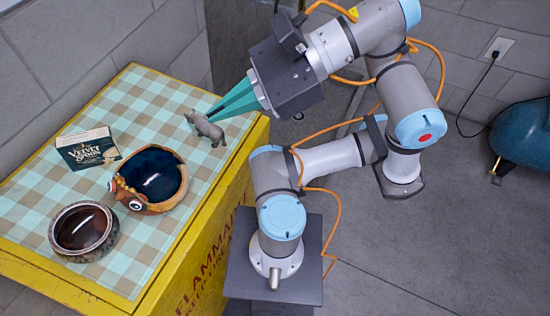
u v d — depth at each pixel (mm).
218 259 1028
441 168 2063
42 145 864
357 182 1976
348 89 2306
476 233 1854
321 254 822
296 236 656
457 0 1788
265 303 1068
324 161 721
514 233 1868
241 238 846
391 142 547
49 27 766
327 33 476
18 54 729
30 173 815
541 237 1866
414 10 459
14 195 784
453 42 1949
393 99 496
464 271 1740
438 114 466
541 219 1923
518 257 1798
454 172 2053
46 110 836
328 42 475
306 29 2269
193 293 916
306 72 480
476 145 2171
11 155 800
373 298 1643
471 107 2206
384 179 657
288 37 430
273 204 670
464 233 1849
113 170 832
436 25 1918
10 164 807
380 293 1657
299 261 795
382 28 466
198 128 866
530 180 2055
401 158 571
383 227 1838
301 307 1589
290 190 711
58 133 880
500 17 1772
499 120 1915
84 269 708
